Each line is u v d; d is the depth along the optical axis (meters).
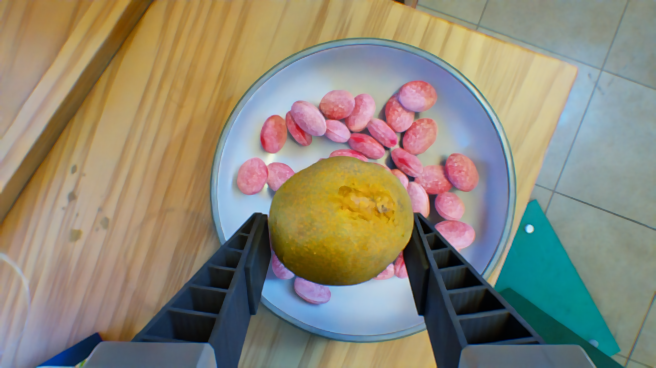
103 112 0.273
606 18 0.911
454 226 0.224
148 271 0.272
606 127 0.913
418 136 0.238
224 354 0.095
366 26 0.259
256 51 0.265
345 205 0.109
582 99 0.917
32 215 0.278
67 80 0.255
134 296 0.273
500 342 0.086
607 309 0.916
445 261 0.122
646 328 0.910
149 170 0.271
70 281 0.276
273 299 0.229
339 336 0.219
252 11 0.265
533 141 0.251
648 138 0.906
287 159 0.256
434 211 0.249
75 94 0.262
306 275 0.127
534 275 0.915
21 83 0.278
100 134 0.273
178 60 0.269
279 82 0.235
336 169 0.117
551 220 0.924
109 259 0.274
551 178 0.924
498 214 0.223
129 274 0.273
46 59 0.276
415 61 0.225
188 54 0.268
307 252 0.115
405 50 0.215
